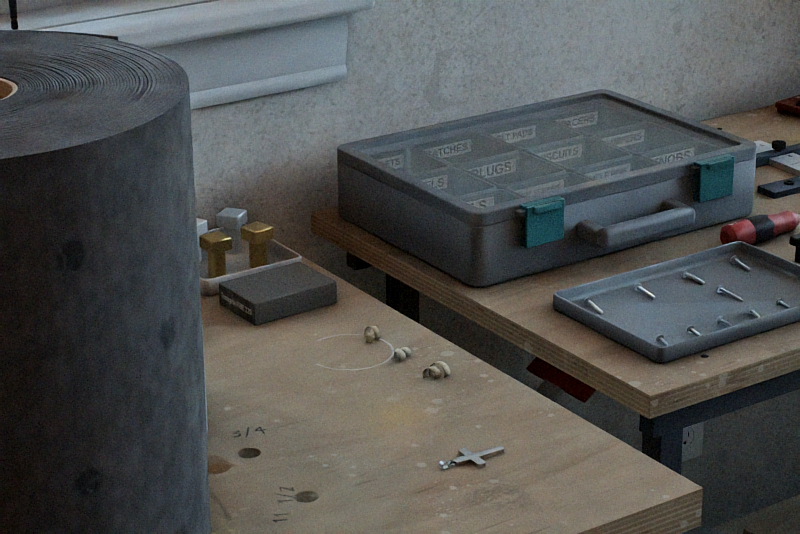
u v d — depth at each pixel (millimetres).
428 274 2056
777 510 2699
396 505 1586
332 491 1610
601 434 1702
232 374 1827
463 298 2005
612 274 2051
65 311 1228
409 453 1672
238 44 2126
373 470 1644
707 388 1814
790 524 2625
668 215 2074
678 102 2549
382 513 1574
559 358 1883
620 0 2438
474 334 2472
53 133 1220
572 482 1620
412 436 1702
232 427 1722
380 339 1899
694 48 2535
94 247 1228
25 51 1401
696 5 2514
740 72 2596
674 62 2523
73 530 1284
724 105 2598
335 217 2222
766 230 2120
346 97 2248
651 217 2066
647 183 2101
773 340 1887
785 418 2869
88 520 1288
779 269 2044
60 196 1201
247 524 1559
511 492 1605
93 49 1406
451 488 1612
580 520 1560
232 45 2122
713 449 2800
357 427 1720
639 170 2104
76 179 1205
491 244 2003
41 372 1233
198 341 1365
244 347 1884
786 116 2564
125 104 1277
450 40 2307
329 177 2270
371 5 2169
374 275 2352
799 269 2020
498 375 1819
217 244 2017
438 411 1748
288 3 2108
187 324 1333
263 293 1947
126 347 1269
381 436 1702
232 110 2167
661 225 2069
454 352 1868
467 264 2012
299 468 1648
